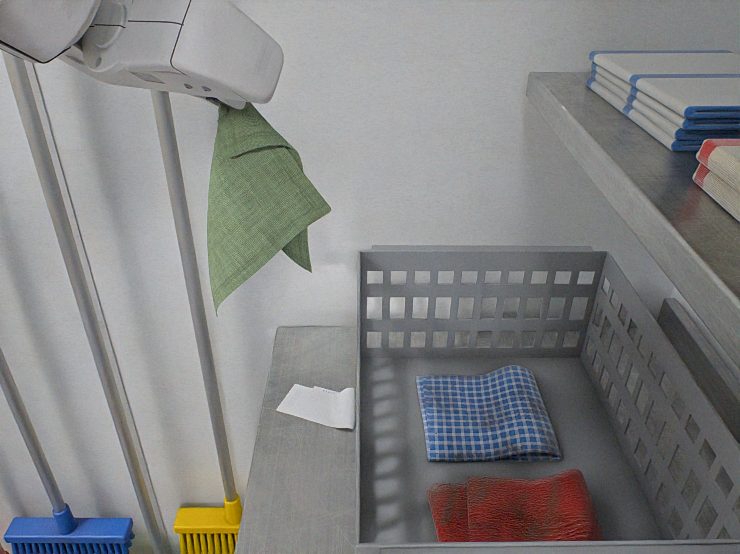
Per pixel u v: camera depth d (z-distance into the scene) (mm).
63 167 906
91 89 844
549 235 979
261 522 723
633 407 781
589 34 812
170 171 844
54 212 876
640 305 762
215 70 351
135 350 1098
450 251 864
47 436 1217
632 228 504
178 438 1223
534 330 942
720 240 426
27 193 928
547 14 798
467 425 841
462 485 743
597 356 985
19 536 1268
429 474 777
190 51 342
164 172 912
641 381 759
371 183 926
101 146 889
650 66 667
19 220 953
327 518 728
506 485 734
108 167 907
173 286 1024
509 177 923
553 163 912
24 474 1278
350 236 976
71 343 1088
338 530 715
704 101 558
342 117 870
